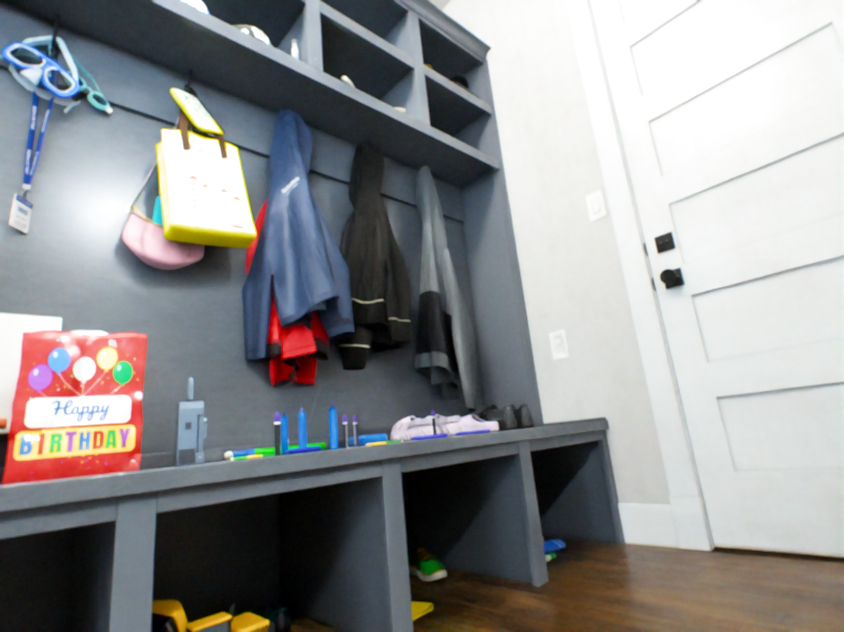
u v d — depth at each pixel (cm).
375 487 115.7
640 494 174.7
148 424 132.9
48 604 110.2
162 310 142.8
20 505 66.9
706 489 159.1
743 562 140.1
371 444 115.8
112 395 109.3
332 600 124.5
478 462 161.3
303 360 168.6
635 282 181.9
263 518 147.6
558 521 195.5
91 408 106.4
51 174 132.0
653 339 174.8
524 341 218.1
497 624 114.2
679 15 182.9
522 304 221.4
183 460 117.5
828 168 144.4
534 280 219.3
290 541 144.0
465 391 195.6
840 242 139.7
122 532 75.3
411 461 117.9
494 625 113.8
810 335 143.7
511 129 238.9
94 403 107.0
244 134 175.2
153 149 153.0
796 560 137.0
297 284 157.2
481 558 156.3
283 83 173.3
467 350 204.0
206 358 147.9
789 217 150.5
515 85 239.8
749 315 155.9
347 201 203.8
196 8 143.0
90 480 72.8
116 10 139.1
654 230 180.6
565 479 195.1
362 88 225.1
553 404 205.5
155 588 124.6
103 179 140.7
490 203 242.0
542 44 229.5
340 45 199.7
